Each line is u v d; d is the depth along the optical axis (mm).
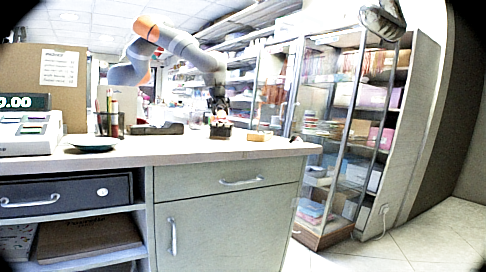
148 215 581
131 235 654
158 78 6601
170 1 2485
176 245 652
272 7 2081
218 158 606
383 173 1398
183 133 843
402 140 1380
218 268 770
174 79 5528
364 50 1068
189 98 5000
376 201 1441
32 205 432
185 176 604
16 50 550
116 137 663
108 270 840
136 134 754
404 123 1332
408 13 1519
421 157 1595
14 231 587
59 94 653
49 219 458
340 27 1144
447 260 1297
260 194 768
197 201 646
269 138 879
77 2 2394
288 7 2060
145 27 994
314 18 1585
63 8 2539
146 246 626
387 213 1606
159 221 602
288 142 851
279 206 836
